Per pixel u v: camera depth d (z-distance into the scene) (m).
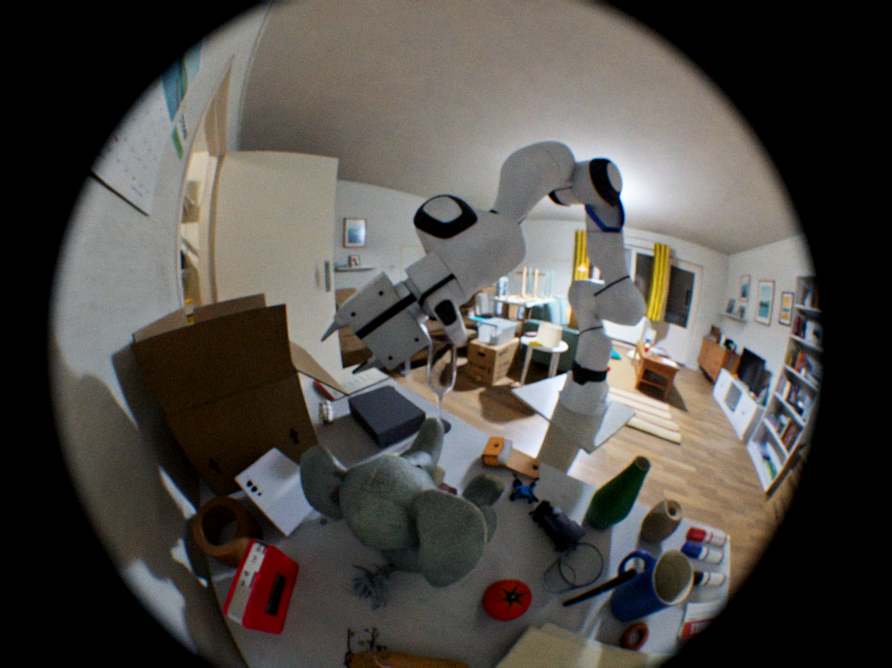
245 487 0.192
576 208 2.910
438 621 0.124
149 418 0.141
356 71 0.550
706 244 1.580
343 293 3.083
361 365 0.337
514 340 2.326
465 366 2.587
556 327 1.885
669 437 1.104
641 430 1.316
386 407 0.486
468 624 0.118
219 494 0.212
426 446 0.225
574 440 0.464
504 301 2.676
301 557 0.181
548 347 1.792
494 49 0.377
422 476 0.167
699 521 0.358
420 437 0.235
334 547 0.211
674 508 0.145
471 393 2.026
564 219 3.756
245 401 0.252
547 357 2.264
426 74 0.653
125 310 0.101
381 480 0.152
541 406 0.612
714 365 1.624
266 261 1.133
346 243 2.880
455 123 1.260
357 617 0.118
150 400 0.157
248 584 0.076
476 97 0.876
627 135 0.719
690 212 1.162
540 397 0.659
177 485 0.151
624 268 0.404
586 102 0.599
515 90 0.722
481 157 1.881
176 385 0.154
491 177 2.423
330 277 1.532
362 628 0.104
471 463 0.392
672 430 1.152
